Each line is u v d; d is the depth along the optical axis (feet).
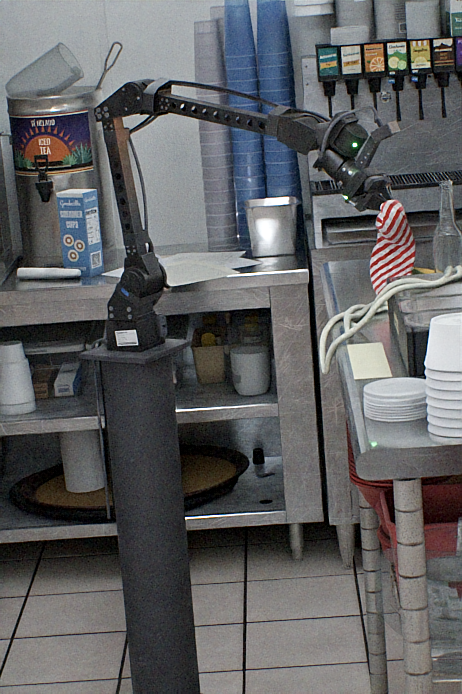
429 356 8.577
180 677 13.231
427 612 8.749
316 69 17.139
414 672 8.786
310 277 17.221
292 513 16.739
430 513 10.178
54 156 16.761
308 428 16.552
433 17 16.689
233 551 17.439
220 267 16.486
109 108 12.365
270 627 15.475
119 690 14.437
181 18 17.594
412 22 16.723
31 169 16.851
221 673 14.595
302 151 11.638
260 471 18.032
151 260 12.679
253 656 14.887
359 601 15.921
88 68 17.715
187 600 13.203
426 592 8.727
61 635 15.680
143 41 17.649
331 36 16.848
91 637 15.567
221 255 17.128
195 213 18.026
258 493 17.334
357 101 17.212
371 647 13.709
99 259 16.713
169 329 17.441
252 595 16.249
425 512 10.177
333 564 16.872
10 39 17.662
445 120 17.242
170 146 17.878
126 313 12.697
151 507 12.903
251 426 18.426
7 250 17.149
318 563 16.930
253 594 16.272
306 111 11.862
